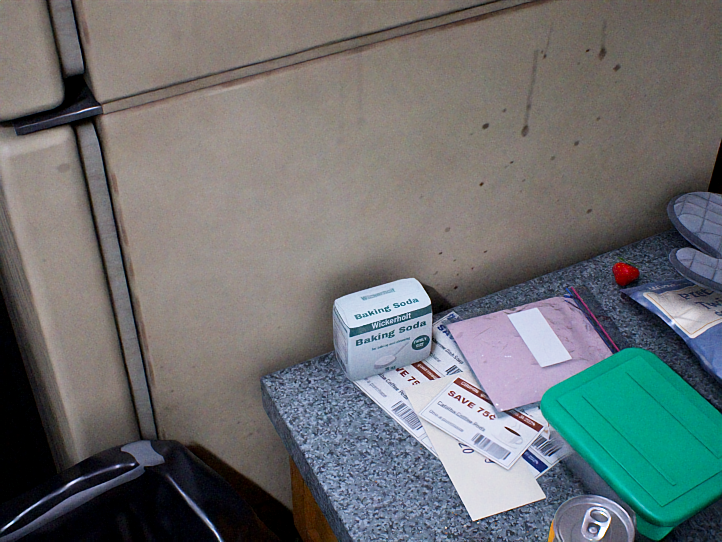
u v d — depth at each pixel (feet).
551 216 3.748
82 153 2.805
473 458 3.267
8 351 4.961
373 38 2.961
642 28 3.382
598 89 3.462
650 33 3.411
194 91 2.807
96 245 2.973
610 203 3.850
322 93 2.981
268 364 3.564
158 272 3.112
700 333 3.472
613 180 3.778
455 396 3.437
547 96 3.379
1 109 2.582
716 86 3.716
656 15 3.374
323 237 3.321
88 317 3.099
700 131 3.828
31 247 2.868
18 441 5.214
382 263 3.511
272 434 3.798
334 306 3.417
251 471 3.874
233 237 3.158
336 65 2.944
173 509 3.338
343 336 3.398
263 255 3.255
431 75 3.116
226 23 2.713
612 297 3.772
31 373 5.232
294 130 3.017
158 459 3.281
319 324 3.556
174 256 3.103
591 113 3.517
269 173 3.071
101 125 2.746
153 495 3.331
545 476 3.224
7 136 2.677
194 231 3.079
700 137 3.849
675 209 3.872
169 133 2.838
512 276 3.856
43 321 3.055
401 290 3.444
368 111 3.094
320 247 3.341
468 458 3.267
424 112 3.191
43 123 2.671
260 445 3.806
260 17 2.746
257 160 3.024
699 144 3.871
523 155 3.495
